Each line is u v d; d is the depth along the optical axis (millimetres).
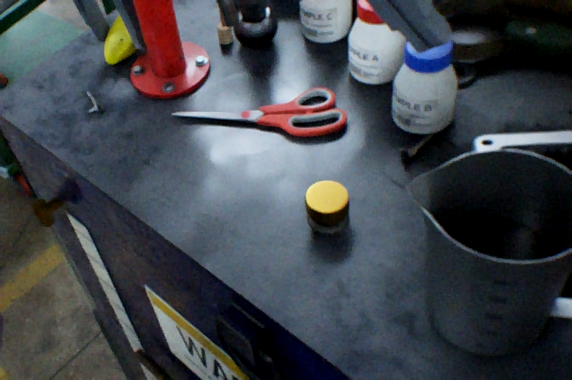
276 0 1037
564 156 744
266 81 930
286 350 733
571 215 570
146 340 1254
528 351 634
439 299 617
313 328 689
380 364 653
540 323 603
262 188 814
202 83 954
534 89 825
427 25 593
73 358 1862
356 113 859
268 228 776
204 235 788
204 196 825
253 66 954
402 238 733
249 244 768
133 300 1127
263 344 769
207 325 897
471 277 553
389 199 768
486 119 811
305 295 714
